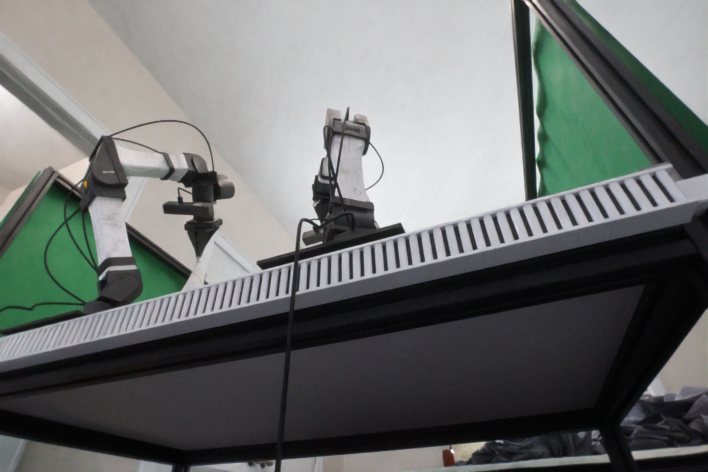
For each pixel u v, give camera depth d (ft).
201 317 1.428
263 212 10.103
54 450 4.202
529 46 2.636
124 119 6.389
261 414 2.842
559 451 4.123
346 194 2.076
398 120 8.223
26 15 5.178
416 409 2.796
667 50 7.038
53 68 5.375
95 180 2.637
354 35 6.788
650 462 3.168
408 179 9.601
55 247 3.524
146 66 7.160
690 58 7.162
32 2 5.309
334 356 1.921
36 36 5.245
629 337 1.718
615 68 1.476
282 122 8.216
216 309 1.416
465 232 1.186
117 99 6.351
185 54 6.997
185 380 2.197
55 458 4.190
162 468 5.407
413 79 7.474
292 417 2.927
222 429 3.245
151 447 3.704
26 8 5.201
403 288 1.309
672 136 1.222
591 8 6.454
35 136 8.359
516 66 2.817
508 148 8.857
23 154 8.747
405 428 3.314
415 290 1.308
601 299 1.499
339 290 1.283
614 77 1.476
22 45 5.024
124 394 2.409
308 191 9.881
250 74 7.337
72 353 1.699
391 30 6.727
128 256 2.591
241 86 7.532
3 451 3.740
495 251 1.121
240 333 1.476
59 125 5.489
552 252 1.130
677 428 3.390
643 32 6.776
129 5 6.317
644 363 1.706
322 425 3.162
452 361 2.011
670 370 9.079
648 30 6.748
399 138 8.600
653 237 1.093
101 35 6.360
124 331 1.545
